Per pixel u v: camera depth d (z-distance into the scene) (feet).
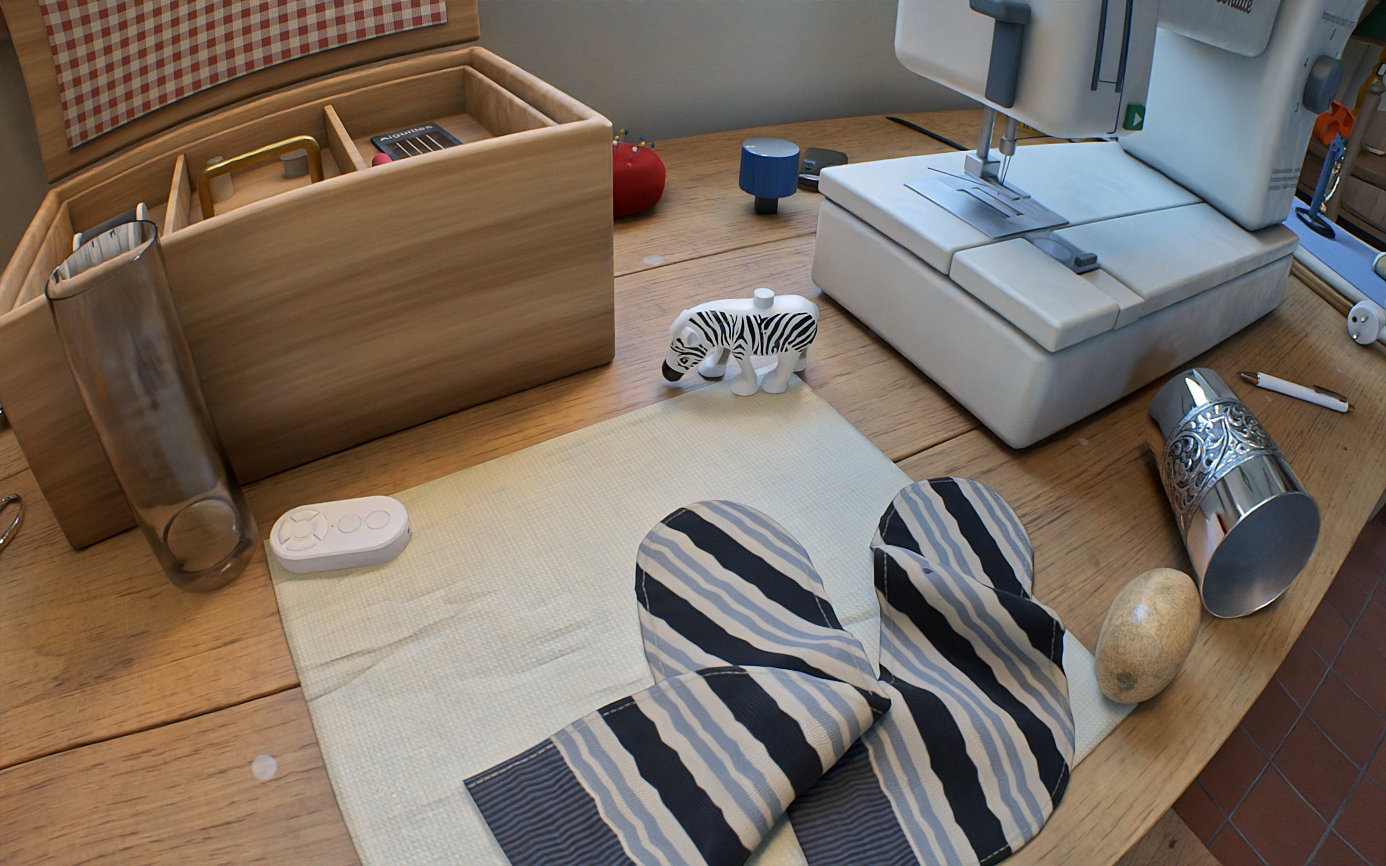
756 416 1.208
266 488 1.062
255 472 1.057
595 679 0.854
